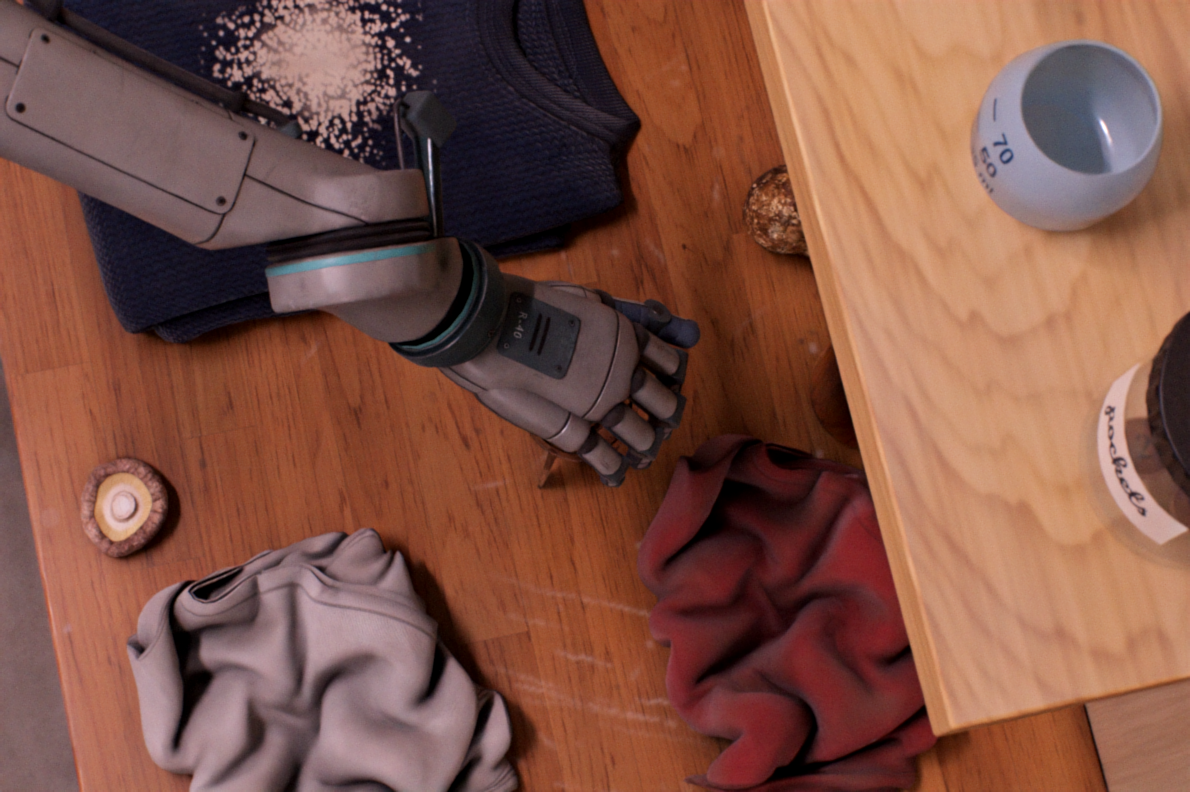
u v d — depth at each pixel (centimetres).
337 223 107.4
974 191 93.8
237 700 135.6
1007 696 89.0
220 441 144.7
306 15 145.8
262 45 146.0
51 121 100.4
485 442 146.4
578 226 150.4
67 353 145.0
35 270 146.0
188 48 144.6
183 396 145.1
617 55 153.5
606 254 150.2
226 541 143.3
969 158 94.1
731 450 139.5
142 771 139.5
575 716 143.0
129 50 103.7
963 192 93.7
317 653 135.4
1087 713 146.9
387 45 148.3
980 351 92.2
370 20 148.4
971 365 92.0
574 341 118.9
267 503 144.1
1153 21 96.4
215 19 145.5
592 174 148.6
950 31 95.3
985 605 89.8
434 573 144.1
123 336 145.6
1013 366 92.2
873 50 94.8
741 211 151.8
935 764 144.6
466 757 139.1
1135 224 94.2
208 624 135.6
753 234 148.6
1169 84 95.8
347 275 107.5
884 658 141.1
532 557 145.0
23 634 229.7
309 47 145.3
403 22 148.9
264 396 145.7
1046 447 91.6
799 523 141.1
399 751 135.2
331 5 148.0
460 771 139.4
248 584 136.0
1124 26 96.2
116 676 140.7
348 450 145.4
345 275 107.5
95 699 140.2
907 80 94.6
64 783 226.8
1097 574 90.5
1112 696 90.8
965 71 95.0
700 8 154.9
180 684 134.6
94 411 144.3
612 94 152.4
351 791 136.5
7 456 233.7
